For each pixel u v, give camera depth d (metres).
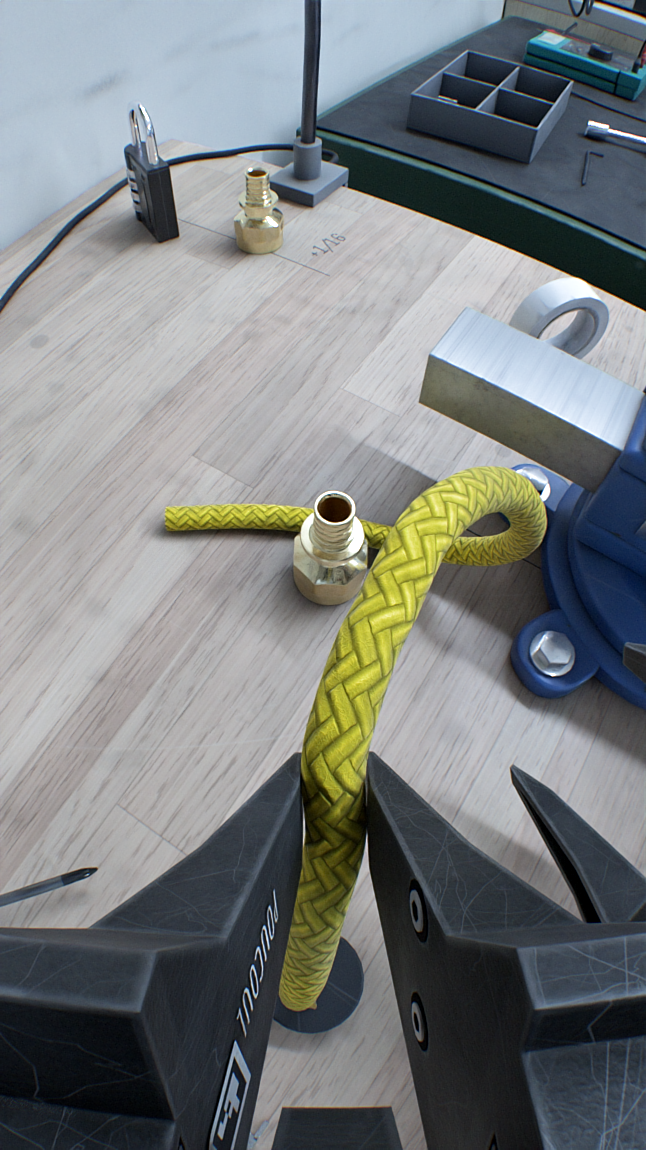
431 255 0.414
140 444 0.332
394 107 0.621
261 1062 0.082
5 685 0.271
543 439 0.252
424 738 0.265
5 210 0.408
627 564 0.260
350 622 0.112
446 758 0.261
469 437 0.338
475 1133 0.053
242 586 0.295
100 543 0.305
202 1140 0.055
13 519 0.310
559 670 0.263
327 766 0.106
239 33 0.487
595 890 0.140
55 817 0.246
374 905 0.234
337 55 0.626
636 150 0.609
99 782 0.253
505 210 0.551
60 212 0.441
